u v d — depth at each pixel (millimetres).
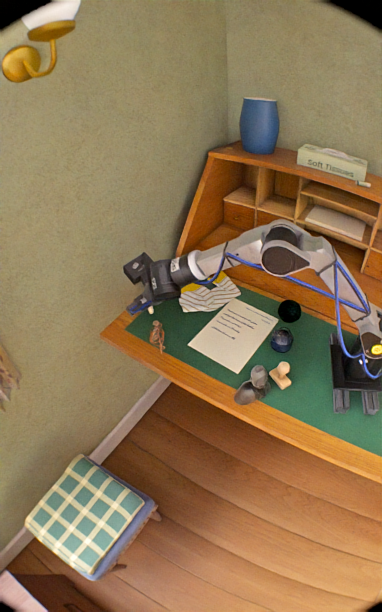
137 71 613
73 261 757
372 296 873
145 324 830
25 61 356
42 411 846
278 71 808
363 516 983
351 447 553
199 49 732
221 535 1017
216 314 844
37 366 774
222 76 900
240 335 788
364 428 579
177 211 1062
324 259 468
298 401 647
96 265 837
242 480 1193
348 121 802
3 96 384
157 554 960
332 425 596
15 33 305
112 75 563
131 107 670
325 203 1045
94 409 1093
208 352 756
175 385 1561
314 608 704
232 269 979
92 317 907
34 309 701
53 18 253
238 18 703
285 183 1092
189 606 779
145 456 1291
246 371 713
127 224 876
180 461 1271
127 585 846
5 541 814
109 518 709
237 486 1174
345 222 964
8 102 402
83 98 541
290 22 629
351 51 601
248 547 968
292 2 556
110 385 1129
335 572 816
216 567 911
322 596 742
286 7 584
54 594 606
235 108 1012
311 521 1017
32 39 282
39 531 651
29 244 617
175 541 1004
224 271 972
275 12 621
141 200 881
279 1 575
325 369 699
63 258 723
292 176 1054
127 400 1285
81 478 794
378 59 565
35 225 610
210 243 1090
